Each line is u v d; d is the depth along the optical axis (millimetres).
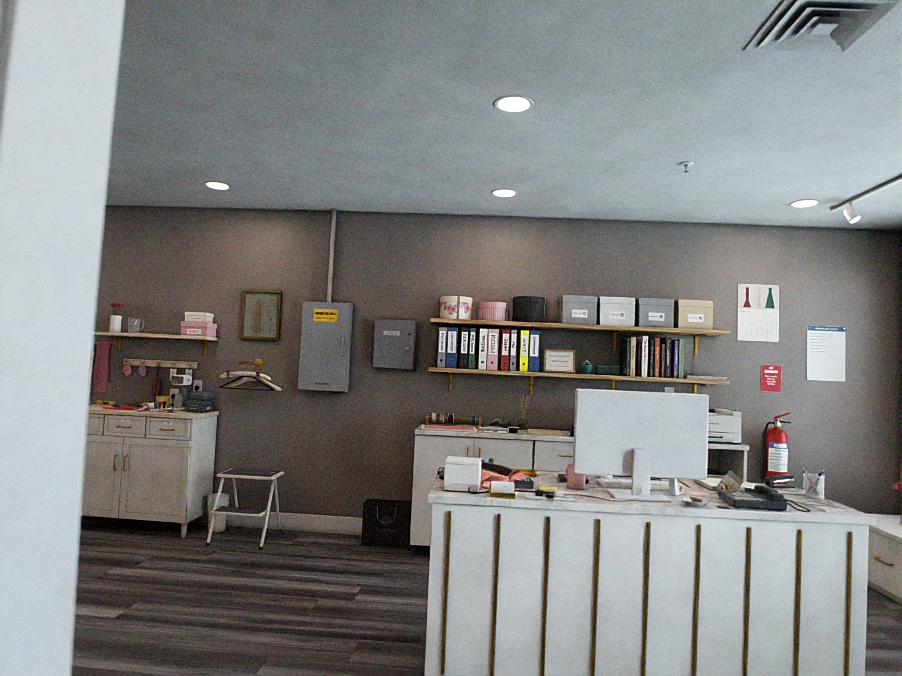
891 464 4228
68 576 631
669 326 4156
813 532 2209
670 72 2254
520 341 4216
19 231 546
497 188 3828
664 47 2083
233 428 4511
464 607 2263
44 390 587
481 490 2413
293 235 4582
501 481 2546
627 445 2410
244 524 4445
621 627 2226
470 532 2280
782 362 4318
